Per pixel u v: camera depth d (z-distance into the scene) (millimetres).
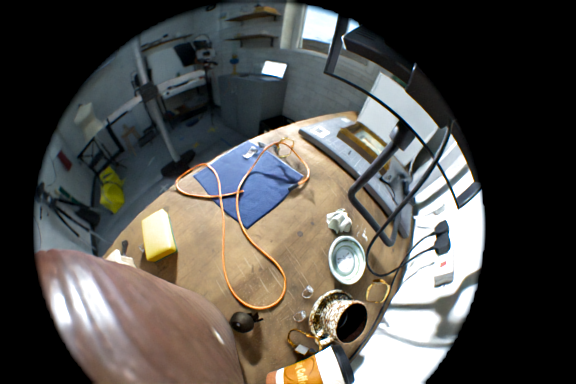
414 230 279
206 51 384
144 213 257
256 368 165
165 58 656
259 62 837
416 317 105
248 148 339
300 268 238
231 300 212
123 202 1202
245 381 151
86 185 1021
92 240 937
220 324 134
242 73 1041
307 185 306
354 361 160
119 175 1401
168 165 1294
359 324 159
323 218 277
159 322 50
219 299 211
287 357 176
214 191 283
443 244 97
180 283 214
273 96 1019
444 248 92
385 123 387
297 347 174
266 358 175
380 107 339
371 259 250
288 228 264
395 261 250
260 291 221
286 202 285
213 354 64
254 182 297
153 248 201
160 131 832
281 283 227
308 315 208
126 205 1222
